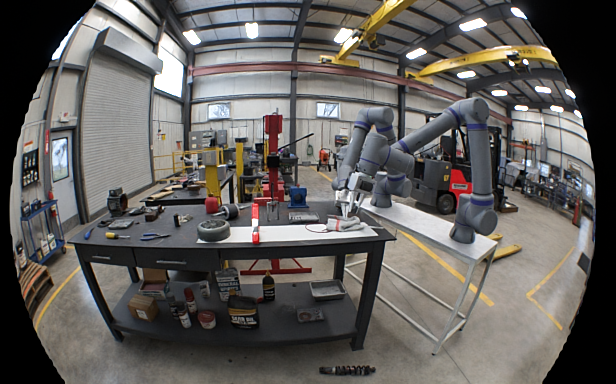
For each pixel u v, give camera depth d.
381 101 11.542
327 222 1.369
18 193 0.963
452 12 4.898
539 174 7.311
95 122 3.403
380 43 6.288
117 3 2.089
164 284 1.636
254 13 7.060
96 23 1.819
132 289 1.570
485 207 0.983
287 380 1.177
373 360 1.314
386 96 11.473
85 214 3.381
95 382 0.648
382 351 1.385
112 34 2.460
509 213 4.618
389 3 4.349
